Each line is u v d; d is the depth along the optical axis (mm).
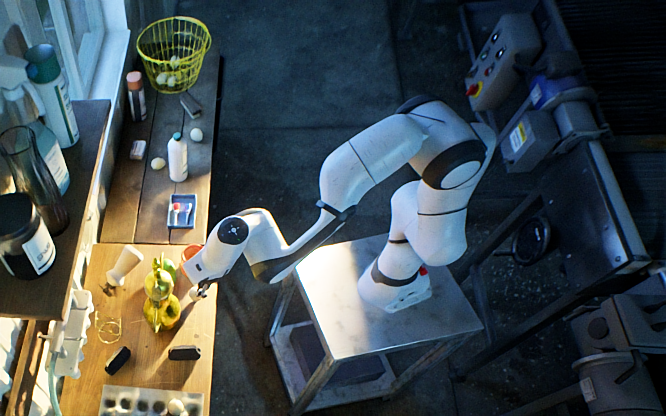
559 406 1499
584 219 1362
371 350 1403
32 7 976
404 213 1194
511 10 2281
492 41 1812
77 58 1580
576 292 1370
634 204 1336
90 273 1537
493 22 2265
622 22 1627
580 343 1285
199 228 1635
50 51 822
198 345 1361
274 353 2088
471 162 854
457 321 1401
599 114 1425
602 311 1218
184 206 1686
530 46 1681
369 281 1434
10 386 1010
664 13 1714
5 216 741
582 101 1434
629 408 1134
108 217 1723
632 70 1531
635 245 1228
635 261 1214
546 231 1446
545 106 1473
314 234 981
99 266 1544
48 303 813
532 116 1477
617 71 1540
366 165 896
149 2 2479
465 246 1112
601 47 1689
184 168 1694
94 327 1443
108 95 1724
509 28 1736
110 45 1861
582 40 1620
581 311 1284
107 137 1630
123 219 1708
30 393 1067
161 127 1894
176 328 1397
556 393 1504
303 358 1946
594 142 1388
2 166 933
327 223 963
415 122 865
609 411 1162
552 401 1519
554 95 1463
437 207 1064
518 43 1695
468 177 880
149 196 1738
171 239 1633
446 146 866
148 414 1250
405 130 858
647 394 1133
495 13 2290
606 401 1170
